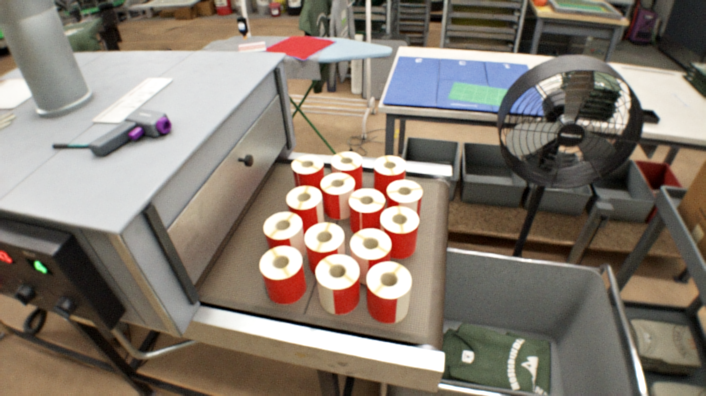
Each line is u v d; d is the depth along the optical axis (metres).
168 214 0.768
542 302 1.483
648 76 1.833
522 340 1.393
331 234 0.973
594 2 2.920
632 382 1.358
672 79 1.810
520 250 1.665
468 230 2.007
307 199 1.116
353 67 3.637
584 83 1.132
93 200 0.688
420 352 0.813
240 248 1.084
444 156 2.469
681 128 1.432
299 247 1.015
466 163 2.461
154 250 0.737
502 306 1.551
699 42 3.839
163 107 0.973
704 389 1.201
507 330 1.607
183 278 0.824
